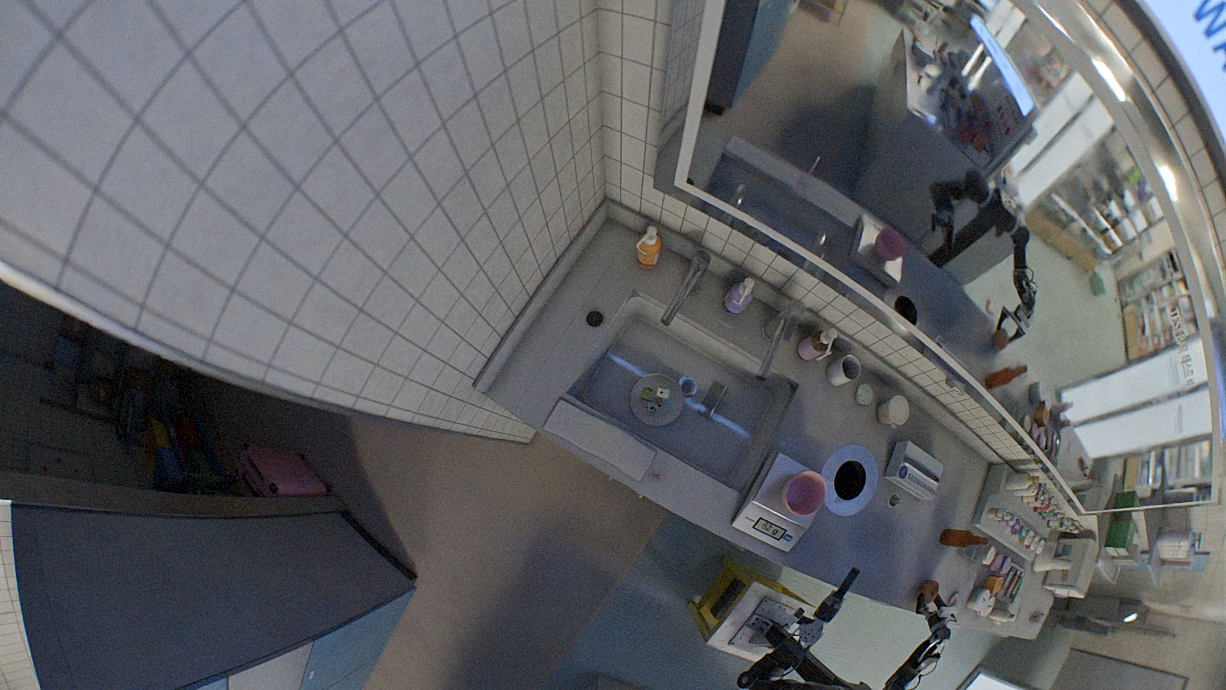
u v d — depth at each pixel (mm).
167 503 482
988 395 657
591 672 1477
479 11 324
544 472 1791
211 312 217
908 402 983
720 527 901
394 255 469
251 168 201
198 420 1618
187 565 403
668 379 1139
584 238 1063
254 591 621
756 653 1112
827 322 969
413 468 1778
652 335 1190
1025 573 721
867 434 960
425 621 1526
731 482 1037
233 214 204
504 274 797
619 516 1735
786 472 886
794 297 982
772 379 1072
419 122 374
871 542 867
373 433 1821
